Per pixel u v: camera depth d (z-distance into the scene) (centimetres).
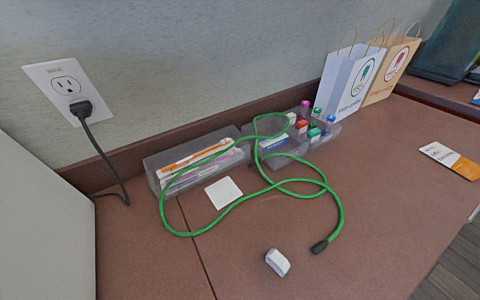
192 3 32.6
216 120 49.0
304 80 61.4
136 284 29.6
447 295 95.4
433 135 53.3
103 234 35.7
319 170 44.3
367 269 29.9
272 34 44.7
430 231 33.9
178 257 32.2
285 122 56.7
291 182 43.0
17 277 18.6
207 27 36.1
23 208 22.7
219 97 47.4
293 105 63.4
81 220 32.5
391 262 30.5
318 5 46.8
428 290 97.2
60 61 27.7
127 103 36.6
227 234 34.8
